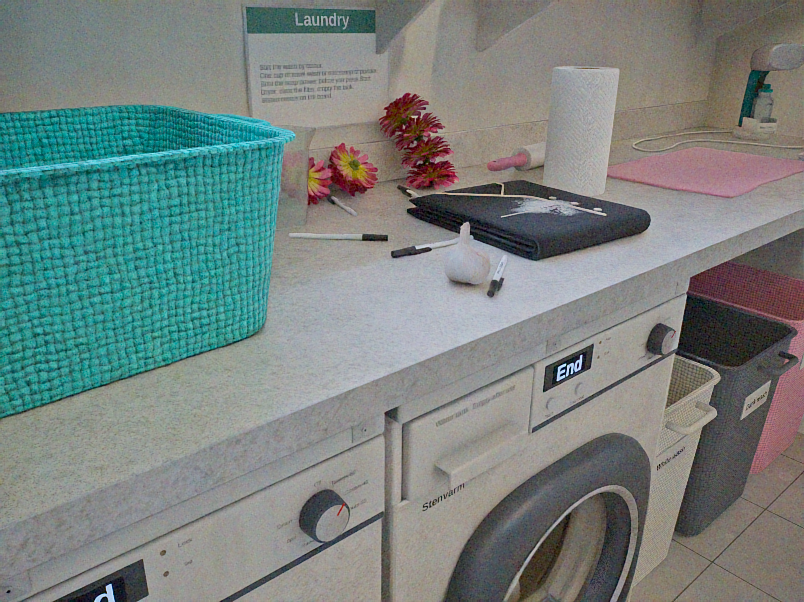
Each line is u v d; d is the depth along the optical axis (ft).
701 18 6.606
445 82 4.707
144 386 1.964
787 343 5.533
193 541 1.863
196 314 2.073
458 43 4.681
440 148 4.778
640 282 2.920
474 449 2.560
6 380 1.752
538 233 3.034
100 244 1.781
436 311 2.496
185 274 1.992
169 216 1.885
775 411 6.162
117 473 1.586
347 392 1.955
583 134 4.042
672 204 4.026
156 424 1.780
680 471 4.968
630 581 3.769
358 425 2.152
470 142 4.958
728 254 3.446
